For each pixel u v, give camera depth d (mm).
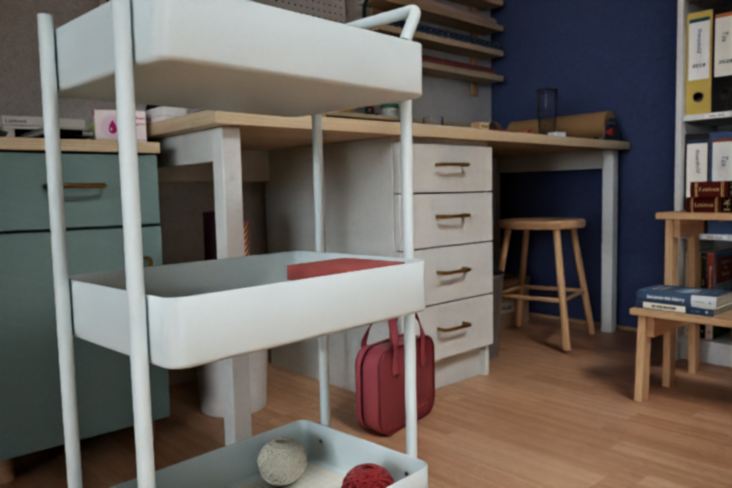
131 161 631
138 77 699
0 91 1582
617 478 1241
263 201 2125
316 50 747
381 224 1682
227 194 1306
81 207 1312
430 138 1729
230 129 1303
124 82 623
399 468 995
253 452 1074
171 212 1906
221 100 883
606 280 2481
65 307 784
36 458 1399
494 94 2926
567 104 2657
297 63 727
